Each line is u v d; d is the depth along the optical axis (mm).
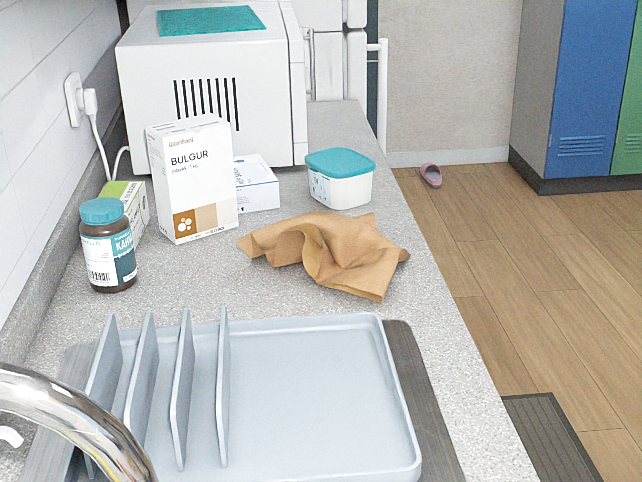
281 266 1160
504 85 3806
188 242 1242
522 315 2643
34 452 799
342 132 1730
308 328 978
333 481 721
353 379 884
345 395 858
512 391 2267
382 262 1069
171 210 1204
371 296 1072
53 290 1094
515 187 3672
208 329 965
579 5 3129
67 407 360
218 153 1215
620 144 3441
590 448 2041
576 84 3287
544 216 3368
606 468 1973
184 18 1589
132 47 1373
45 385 359
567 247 3095
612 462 1992
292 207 1359
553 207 3452
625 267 2933
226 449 760
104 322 1029
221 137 1207
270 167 1538
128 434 381
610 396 2235
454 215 3400
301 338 963
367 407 838
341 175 1301
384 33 3627
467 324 2600
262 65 1410
